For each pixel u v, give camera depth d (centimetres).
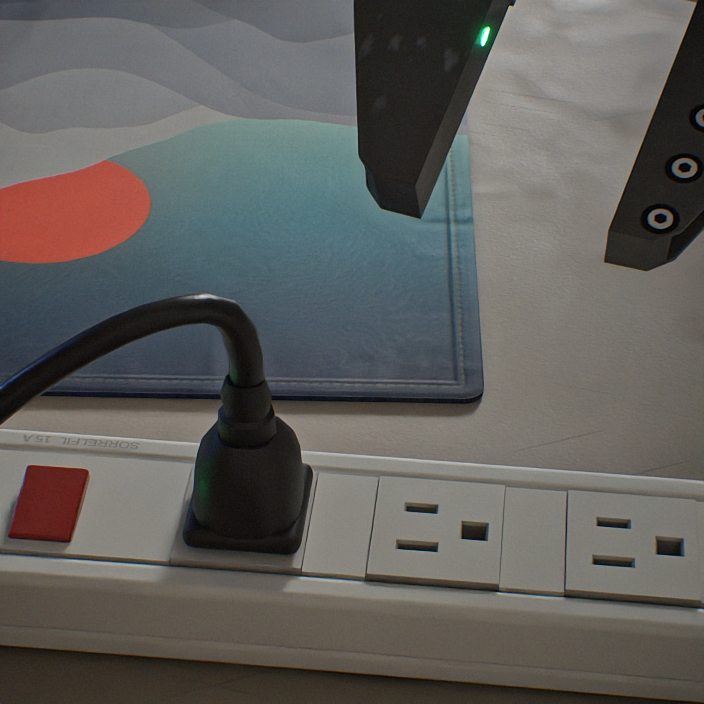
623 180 58.2
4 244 54.9
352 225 55.9
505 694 42.7
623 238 42.4
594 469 48.4
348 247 55.1
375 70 43.9
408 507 43.0
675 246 44.1
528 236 56.0
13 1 65.5
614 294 53.9
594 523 42.5
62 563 41.4
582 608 40.7
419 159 43.0
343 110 60.6
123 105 60.7
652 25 65.4
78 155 58.5
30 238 55.2
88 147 58.8
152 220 55.9
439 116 43.3
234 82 61.8
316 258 54.6
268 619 41.3
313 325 52.3
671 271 54.8
